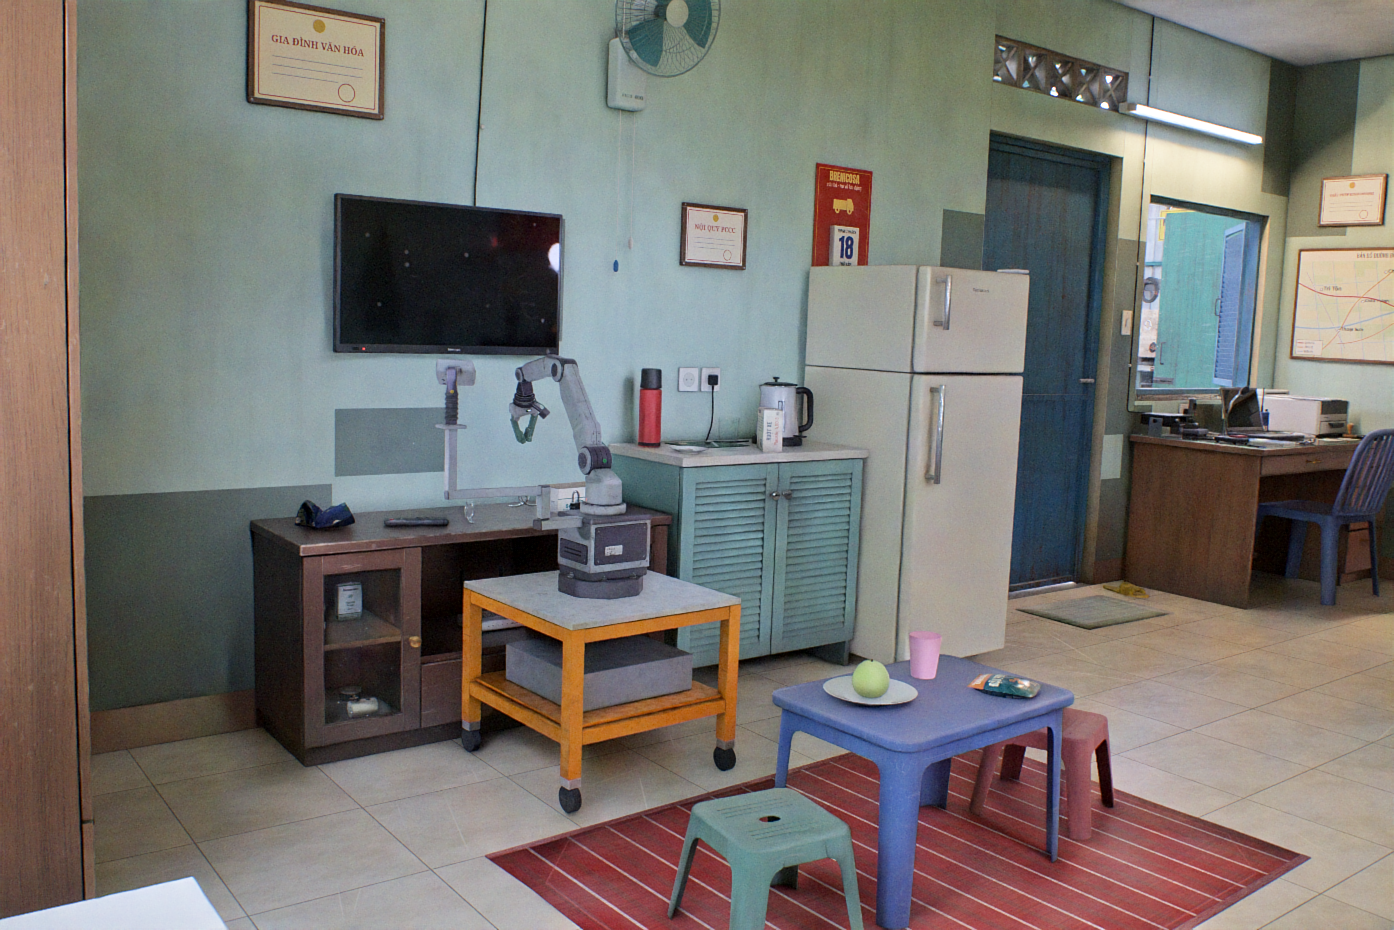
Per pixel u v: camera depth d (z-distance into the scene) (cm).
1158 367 786.4
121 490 316.7
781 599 409.2
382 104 346.2
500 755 333.3
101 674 318.7
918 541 414.5
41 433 197.9
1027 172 542.8
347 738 318.9
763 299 444.1
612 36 392.2
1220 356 718.6
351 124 343.1
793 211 448.1
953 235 503.2
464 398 374.9
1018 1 511.8
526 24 372.9
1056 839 276.8
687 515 380.3
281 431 341.1
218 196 323.1
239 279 329.1
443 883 256.2
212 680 337.0
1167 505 580.2
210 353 326.7
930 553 419.1
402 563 322.9
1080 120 546.9
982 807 302.3
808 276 456.3
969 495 428.3
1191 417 587.4
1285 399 633.8
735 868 225.4
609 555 316.0
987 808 307.5
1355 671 450.8
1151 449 585.9
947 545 424.1
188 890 133.8
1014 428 439.6
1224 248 719.2
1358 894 264.7
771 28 431.9
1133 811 308.4
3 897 202.0
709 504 386.6
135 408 316.5
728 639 322.1
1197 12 563.3
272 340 336.6
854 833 289.4
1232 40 612.1
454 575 377.8
